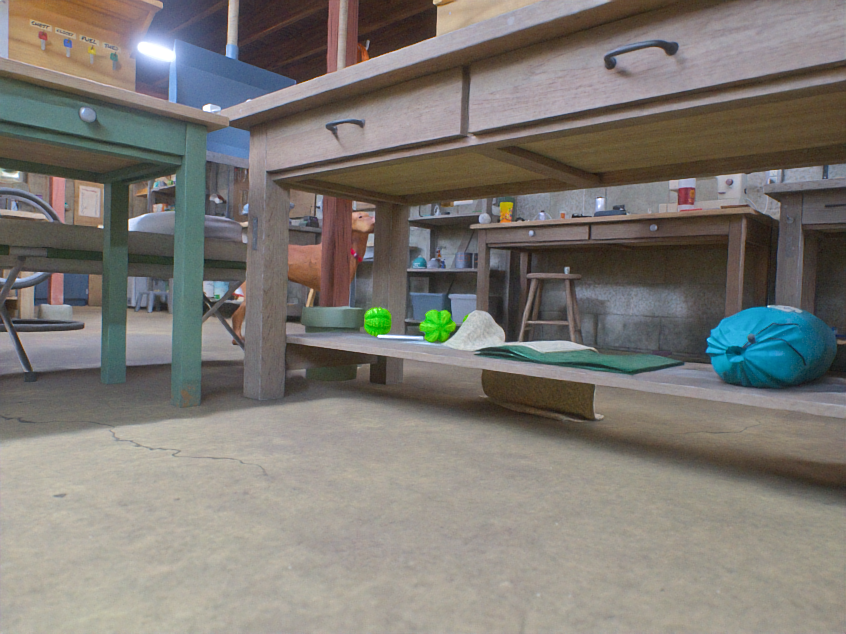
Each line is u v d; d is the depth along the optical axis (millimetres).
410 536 789
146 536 761
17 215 4471
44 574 654
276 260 1721
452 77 1230
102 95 1351
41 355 2548
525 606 621
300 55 4550
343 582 659
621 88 990
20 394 1669
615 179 1559
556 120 1092
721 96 905
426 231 4901
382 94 1367
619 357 1278
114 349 1891
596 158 1389
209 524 806
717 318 3420
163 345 3144
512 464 1145
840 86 826
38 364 2274
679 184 3042
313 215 5852
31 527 776
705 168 1411
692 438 1420
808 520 902
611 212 3236
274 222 1710
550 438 1369
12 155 1611
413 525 827
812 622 611
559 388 1629
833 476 1143
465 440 1321
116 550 718
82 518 811
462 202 4648
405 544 764
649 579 692
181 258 1552
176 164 1541
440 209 4801
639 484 1049
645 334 3696
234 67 2004
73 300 7729
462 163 1491
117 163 1667
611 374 1122
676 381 1055
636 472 1122
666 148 1276
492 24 1088
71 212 8138
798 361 991
